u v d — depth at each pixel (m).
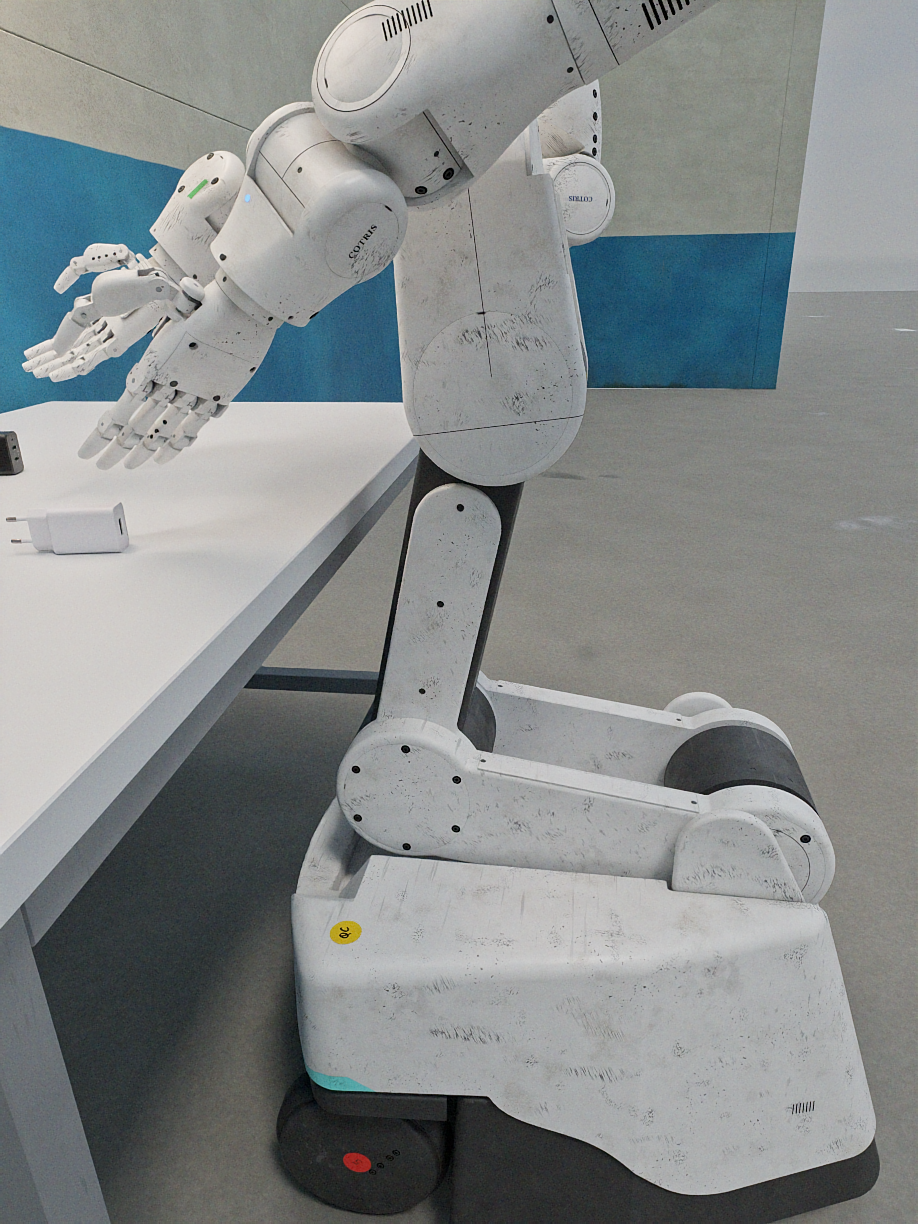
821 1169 0.829
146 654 0.487
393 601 0.820
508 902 0.803
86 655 0.487
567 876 0.836
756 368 6.844
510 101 0.491
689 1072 0.765
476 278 0.649
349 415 1.300
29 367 0.845
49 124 1.559
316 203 0.498
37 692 0.444
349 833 0.994
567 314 0.650
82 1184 0.404
